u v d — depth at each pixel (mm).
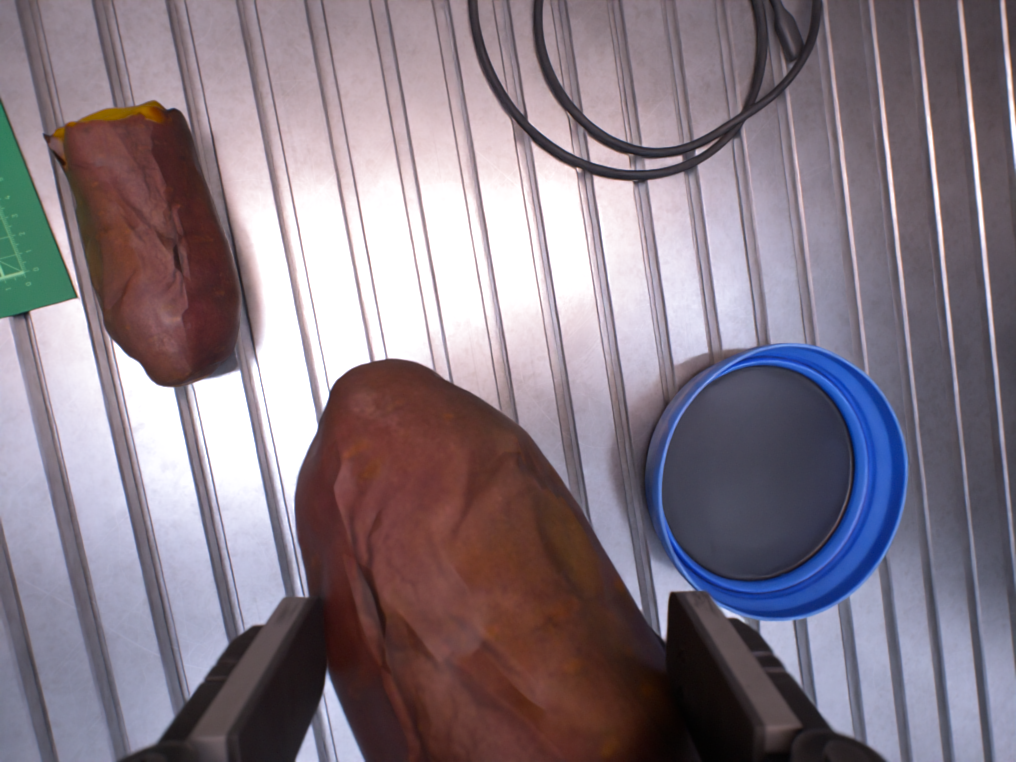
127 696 316
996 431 419
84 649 311
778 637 390
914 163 391
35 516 304
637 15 351
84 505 308
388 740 100
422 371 134
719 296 370
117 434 312
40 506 304
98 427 307
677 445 366
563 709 91
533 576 106
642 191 364
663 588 372
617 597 120
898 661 411
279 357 322
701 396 368
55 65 295
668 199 360
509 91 350
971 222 411
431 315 348
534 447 135
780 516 380
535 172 344
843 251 394
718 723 87
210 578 321
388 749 101
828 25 375
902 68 386
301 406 326
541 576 106
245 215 315
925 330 400
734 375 372
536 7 334
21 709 307
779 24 359
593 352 356
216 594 322
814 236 380
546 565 108
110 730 318
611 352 369
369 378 129
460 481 111
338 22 319
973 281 405
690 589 376
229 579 334
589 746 89
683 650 103
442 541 104
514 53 340
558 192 347
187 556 318
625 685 100
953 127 396
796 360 371
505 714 91
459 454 114
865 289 389
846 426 387
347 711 110
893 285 401
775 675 90
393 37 325
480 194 339
